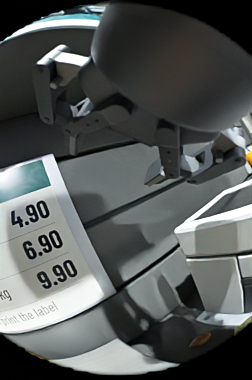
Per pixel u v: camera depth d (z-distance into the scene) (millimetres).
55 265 190
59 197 221
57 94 100
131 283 231
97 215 242
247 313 117
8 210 186
